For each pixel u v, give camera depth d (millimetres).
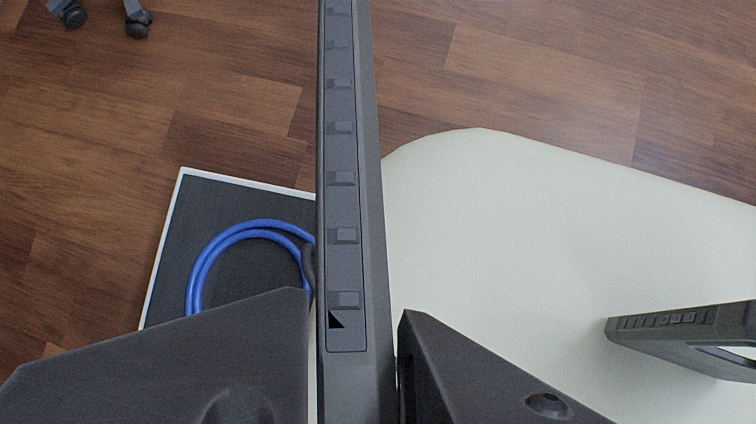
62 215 1060
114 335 1013
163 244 808
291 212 800
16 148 1093
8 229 1062
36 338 1020
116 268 1035
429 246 346
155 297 790
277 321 88
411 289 343
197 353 71
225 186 811
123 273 1032
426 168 363
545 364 330
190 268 793
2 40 1145
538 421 74
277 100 1074
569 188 353
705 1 1067
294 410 64
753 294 329
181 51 1105
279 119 1067
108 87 1102
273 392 67
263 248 792
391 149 1045
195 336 76
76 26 1118
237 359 73
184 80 1093
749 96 1027
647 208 348
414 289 343
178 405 58
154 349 69
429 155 369
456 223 347
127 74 1104
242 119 1071
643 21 1065
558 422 75
